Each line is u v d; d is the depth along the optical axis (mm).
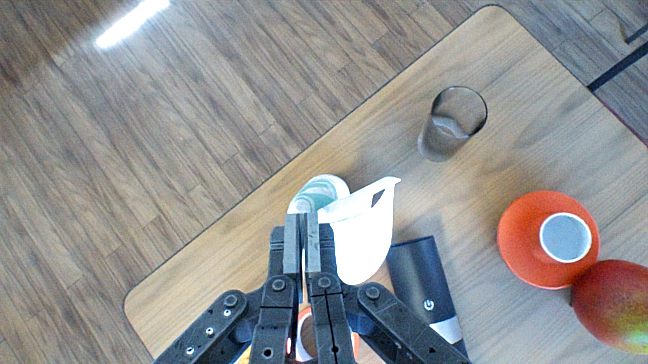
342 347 144
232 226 663
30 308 1451
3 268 1484
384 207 333
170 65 1550
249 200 667
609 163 623
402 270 563
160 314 651
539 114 645
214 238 663
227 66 1527
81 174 1514
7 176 1541
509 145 642
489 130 648
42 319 1441
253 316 166
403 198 644
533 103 648
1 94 1599
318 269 177
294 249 186
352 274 359
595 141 630
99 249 1461
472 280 615
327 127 1453
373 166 657
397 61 1467
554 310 598
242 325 166
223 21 1558
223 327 157
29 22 1638
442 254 625
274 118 1477
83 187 1505
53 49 1608
